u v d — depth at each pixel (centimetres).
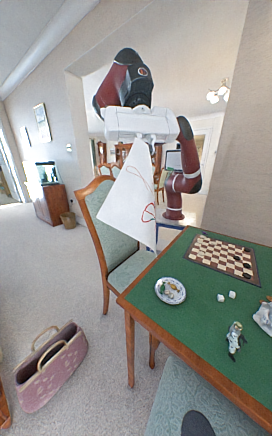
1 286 133.3
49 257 173.7
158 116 36.1
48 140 239.0
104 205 30.7
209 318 40.9
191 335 36.9
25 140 300.9
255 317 39.7
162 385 43.9
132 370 65.9
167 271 58.2
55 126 216.9
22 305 115.9
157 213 134.4
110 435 61.2
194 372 46.0
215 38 164.4
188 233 89.1
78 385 74.7
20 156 357.5
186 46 176.0
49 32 156.0
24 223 267.5
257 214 97.5
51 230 241.1
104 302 101.0
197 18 141.5
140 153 32.1
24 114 269.1
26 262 164.9
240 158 93.6
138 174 31.9
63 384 75.1
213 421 35.6
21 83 239.2
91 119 486.9
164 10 101.4
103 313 108.5
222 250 71.6
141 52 186.1
